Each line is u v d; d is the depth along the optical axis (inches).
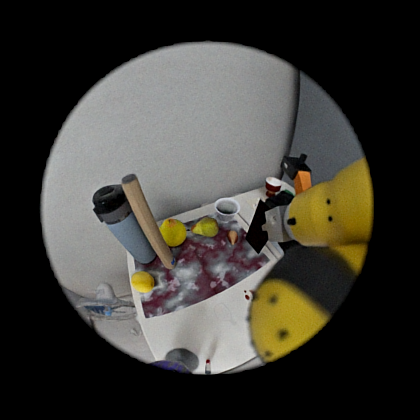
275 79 13.49
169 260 12.09
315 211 4.38
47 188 8.38
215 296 11.18
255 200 22.44
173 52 7.01
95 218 16.36
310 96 13.20
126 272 28.97
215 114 15.57
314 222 4.43
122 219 8.43
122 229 8.82
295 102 18.32
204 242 16.23
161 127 13.84
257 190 24.91
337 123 11.32
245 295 11.03
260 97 15.70
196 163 19.69
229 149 20.59
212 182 23.63
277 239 7.85
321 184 4.58
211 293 11.26
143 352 20.64
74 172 10.73
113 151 12.62
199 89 12.21
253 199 22.66
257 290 2.90
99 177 13.44
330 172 17.24
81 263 19.31
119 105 9.42
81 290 24.52
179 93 11.71
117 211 7.86
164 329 8.26
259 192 24.40
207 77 11.24
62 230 13.16
